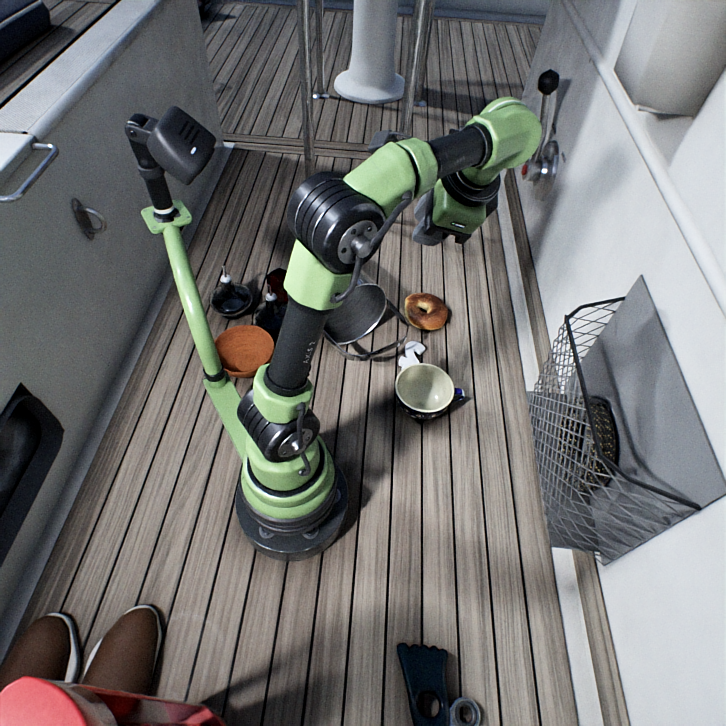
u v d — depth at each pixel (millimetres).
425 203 572
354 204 366
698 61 505
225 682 646
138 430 866
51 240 719
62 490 801
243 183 1335
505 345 1019
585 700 655
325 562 743
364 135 1519
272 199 1296
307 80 1000
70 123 738
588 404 550
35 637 628
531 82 1193
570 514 694
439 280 1131
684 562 503
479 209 527
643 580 570
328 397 924
